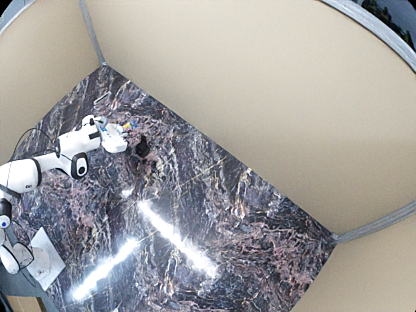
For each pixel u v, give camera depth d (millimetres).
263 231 974
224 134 1040
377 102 389
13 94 921
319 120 579
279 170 925
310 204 929
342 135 547
